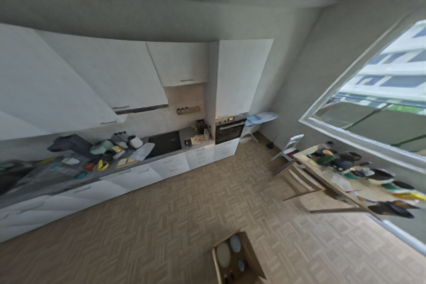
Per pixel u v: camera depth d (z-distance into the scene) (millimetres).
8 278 1301
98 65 777
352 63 1287
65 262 1312
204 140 1598
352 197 1108
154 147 1516
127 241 1376
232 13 1068
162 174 1754
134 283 1156
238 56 865
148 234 1410
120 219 1548
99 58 756
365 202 1080
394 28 1130
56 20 798
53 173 1237
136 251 1308
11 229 1343
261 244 1316
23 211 1175
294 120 1999
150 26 929
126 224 1501
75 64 745
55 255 1361
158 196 1761
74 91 832
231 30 1155
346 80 1388
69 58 722
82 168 1279
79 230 1498
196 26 1030
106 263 1266
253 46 856
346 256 1286
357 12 1225
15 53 671
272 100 2295
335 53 1377
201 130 1662
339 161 1332
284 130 2248
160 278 1162
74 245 1399
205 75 1091
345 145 1483
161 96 1075
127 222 1517
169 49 847
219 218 1511
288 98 2001
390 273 1244
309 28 1490
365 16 1192
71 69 755
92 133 1374
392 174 1222
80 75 784
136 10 857
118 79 863
